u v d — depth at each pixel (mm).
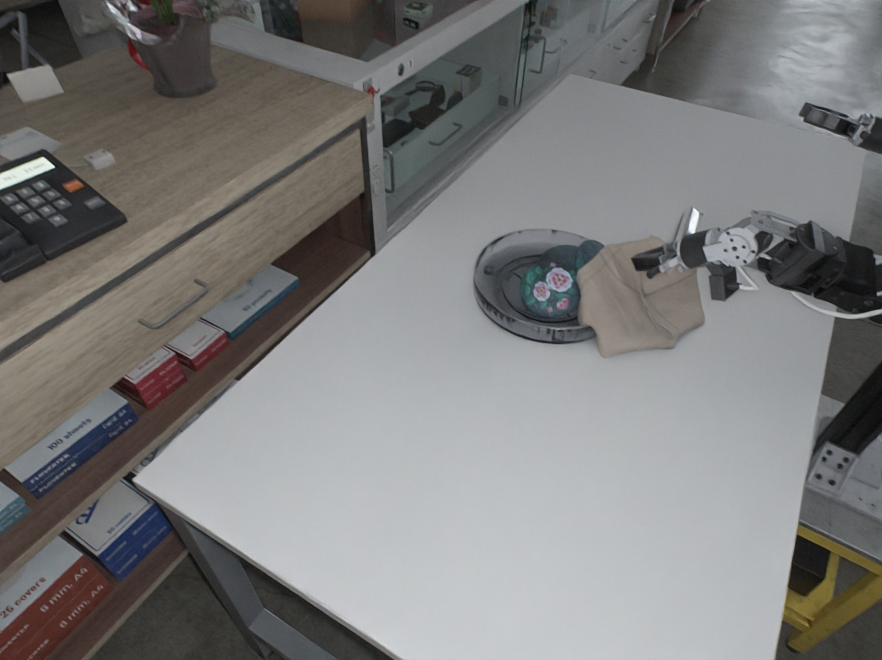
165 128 1229
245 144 1194
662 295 1084
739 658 719
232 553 1075
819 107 1132
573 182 1444
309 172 1304
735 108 3486
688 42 4178
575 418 956
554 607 753
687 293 1100
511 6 1928
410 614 742
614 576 782
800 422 963
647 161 1521
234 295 1475
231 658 1412
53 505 1111
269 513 830
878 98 3612
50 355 938
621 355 1054
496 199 1385
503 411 962
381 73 1468
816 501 1210
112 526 1346
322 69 1442
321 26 4217
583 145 1570
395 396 977
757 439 938
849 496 1209
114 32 2684
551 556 798
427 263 1217
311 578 770
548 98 1758
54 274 909
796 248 843
